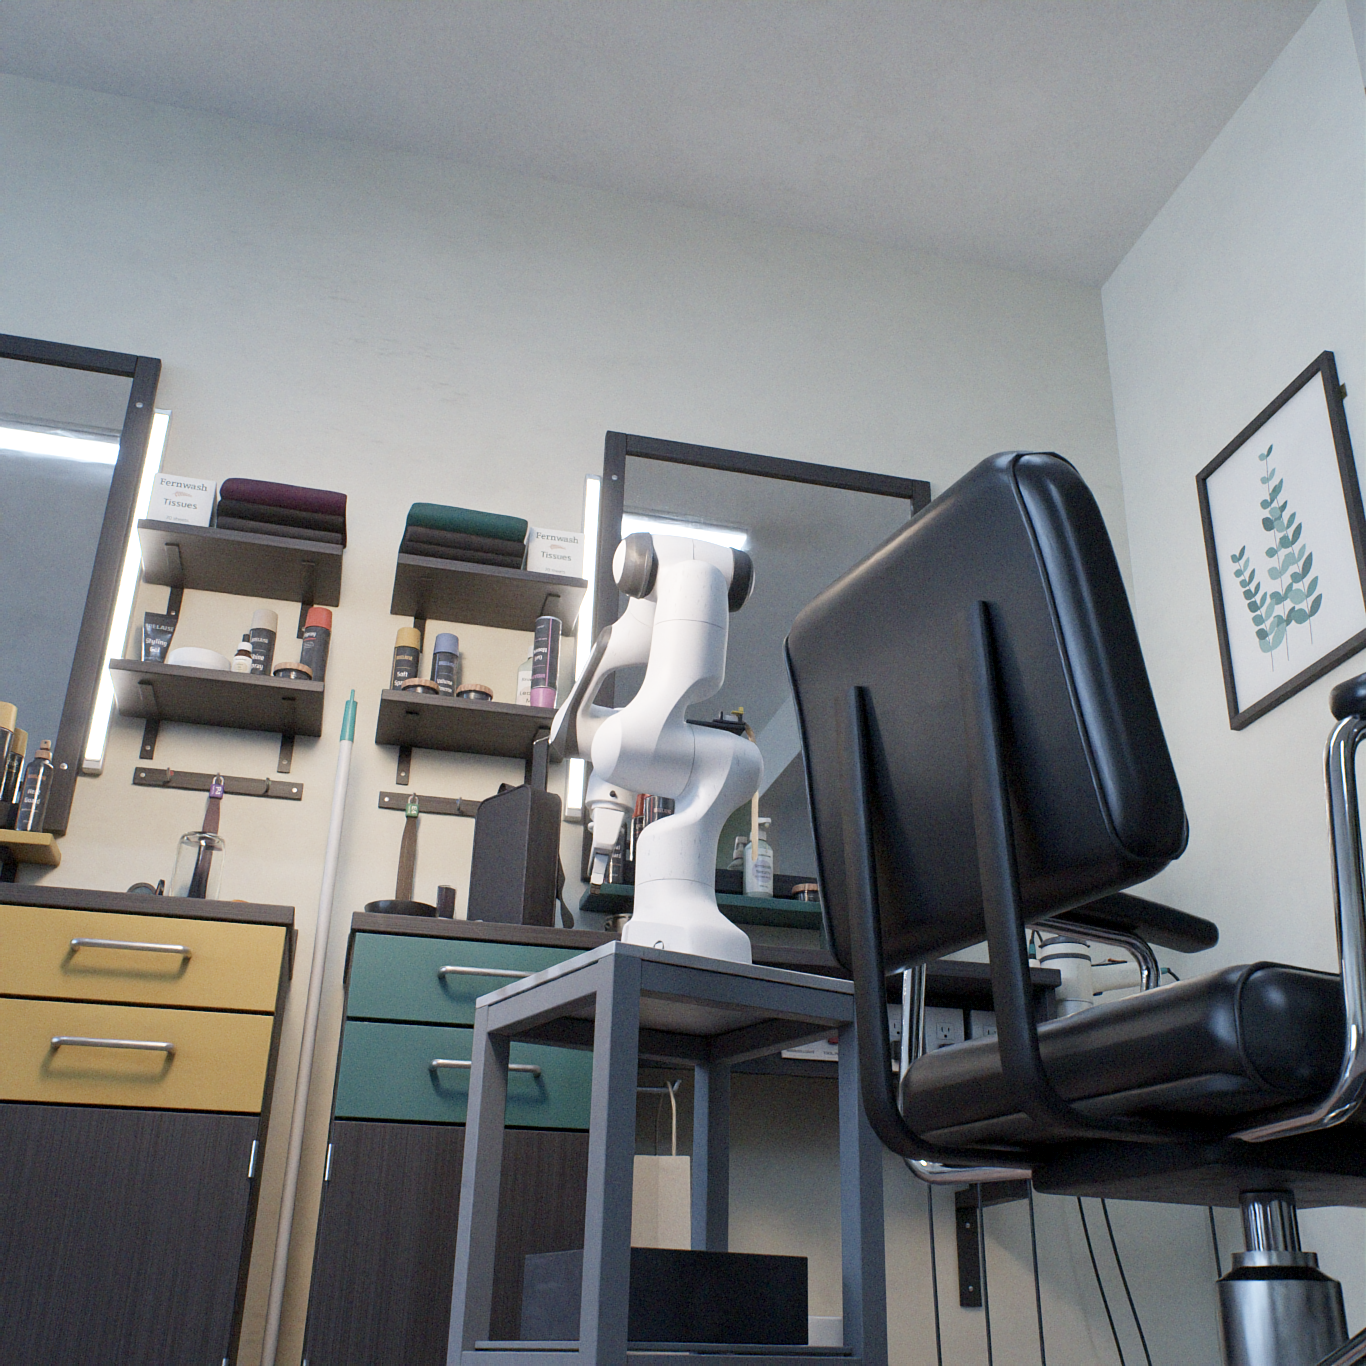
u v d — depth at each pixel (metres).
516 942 2.407
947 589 1.310
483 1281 1.893
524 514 3.179
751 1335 1.765
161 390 3.075
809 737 1.506
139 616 2.873
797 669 1.524
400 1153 2.236
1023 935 1.151
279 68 3.258
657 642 2.160
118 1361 2.037
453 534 2.874
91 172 3.238
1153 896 3.205
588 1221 1.657
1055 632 1.177
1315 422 2.886
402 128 3.412
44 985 2.201
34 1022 2.178
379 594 3.020
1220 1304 1.283
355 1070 2.266
